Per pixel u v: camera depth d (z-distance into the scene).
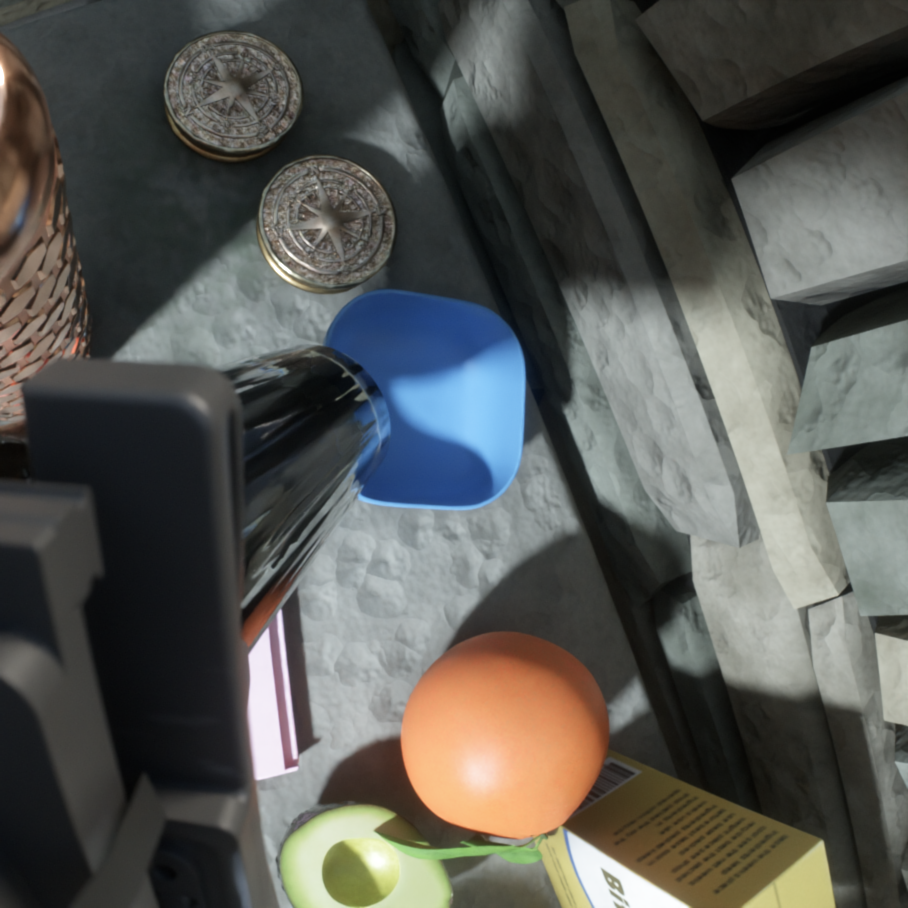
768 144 0.298
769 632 0.396
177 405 0.070
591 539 0.521
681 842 0.321
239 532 0.089
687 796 0.354
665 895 0.292
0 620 0.059
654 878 0.304
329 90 0.391
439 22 0.414
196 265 0.362
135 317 0.350
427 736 0.328
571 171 0.359
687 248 0.333
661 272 0.358
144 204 0.353
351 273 0.374
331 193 0.372
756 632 0.405
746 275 0.330
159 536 0.076
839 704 0.368
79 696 0.063
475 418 0.403
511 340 0.377
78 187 0.340
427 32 0.421
